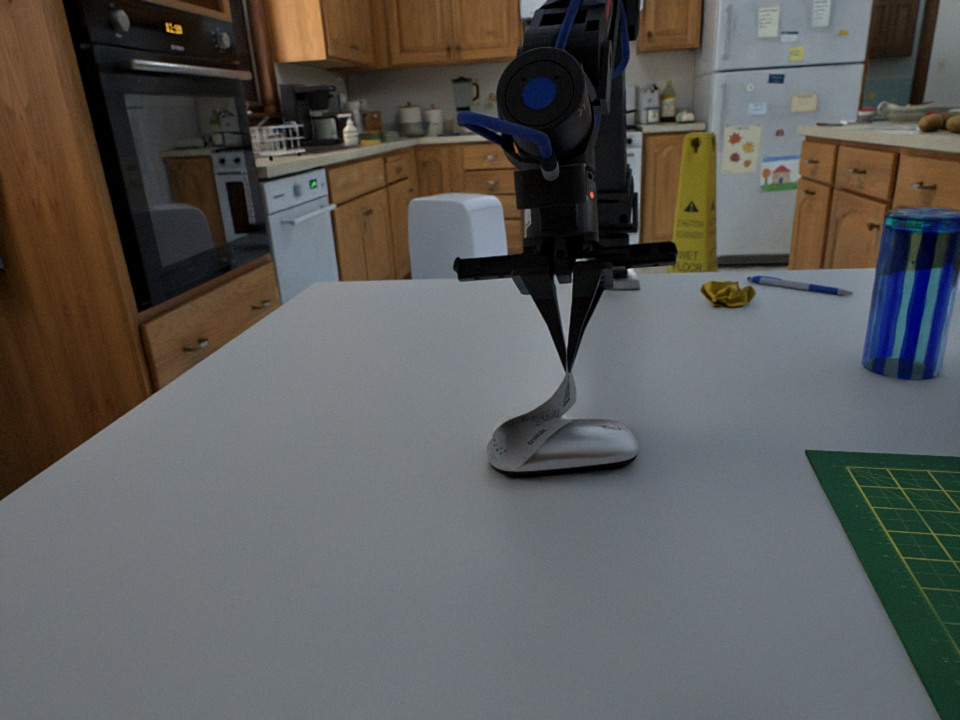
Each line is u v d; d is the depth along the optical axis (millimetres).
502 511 439
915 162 2016
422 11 4406
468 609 354
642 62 4634
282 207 2403
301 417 597
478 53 4450
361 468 504
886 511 411
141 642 344
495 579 375
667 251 509
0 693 317
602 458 474
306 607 362
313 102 3662
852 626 328
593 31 513
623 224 919
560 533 413
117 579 393
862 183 2389
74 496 487
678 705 290
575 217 495
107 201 1526
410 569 388
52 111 1442
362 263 3289
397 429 564
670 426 542
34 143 1473
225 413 614
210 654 333
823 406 562
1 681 324
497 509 442
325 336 820
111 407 1695
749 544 393
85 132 1459
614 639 328
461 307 911
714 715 285
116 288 1574
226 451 542
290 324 877
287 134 3700
